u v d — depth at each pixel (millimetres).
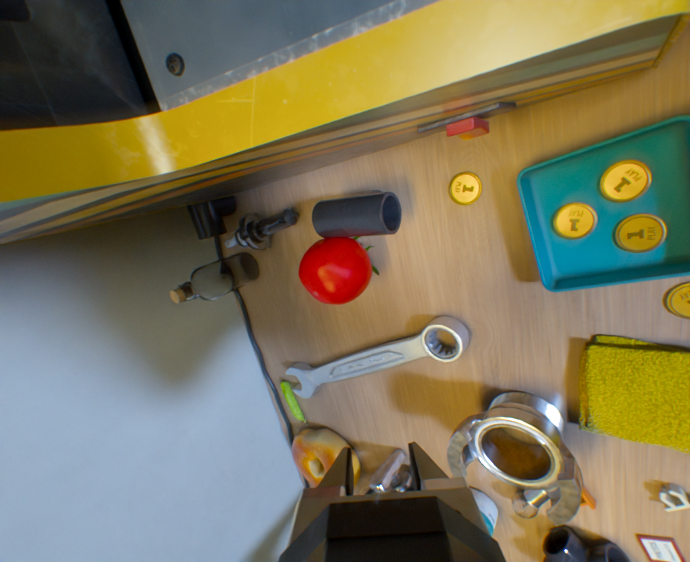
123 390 406
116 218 295
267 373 517
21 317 338
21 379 338
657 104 193
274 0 92
